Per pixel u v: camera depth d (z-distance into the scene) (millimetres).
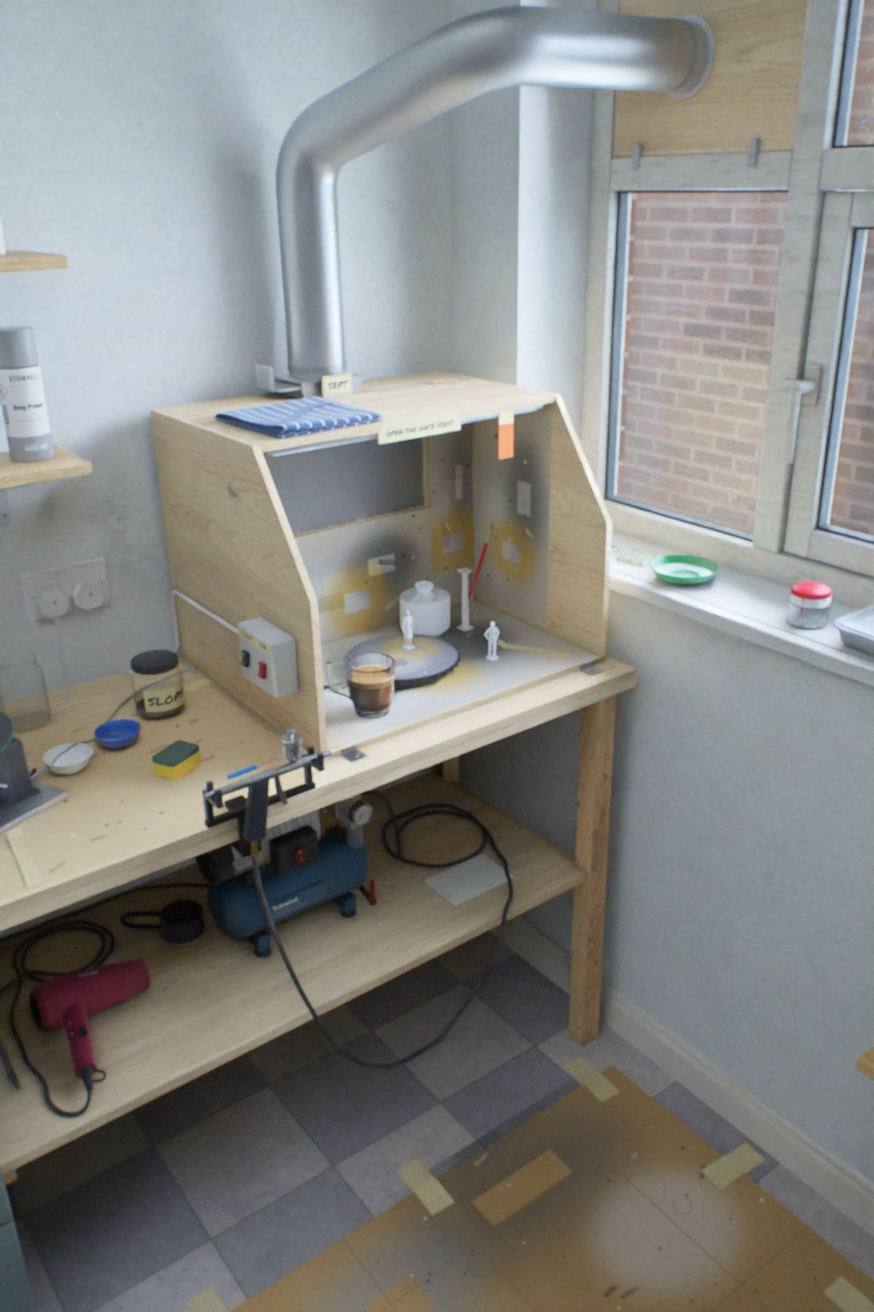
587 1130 2077
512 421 1844
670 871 2069
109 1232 1899
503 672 1893
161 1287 1802
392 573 2075
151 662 1754
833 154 1618
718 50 1733
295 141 1735
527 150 1914
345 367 1920
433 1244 1861
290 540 1543
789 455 1770
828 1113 1895
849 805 1690
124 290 1768
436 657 1899
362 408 1797
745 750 1836
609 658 1970
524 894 2052
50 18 1582
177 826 1480
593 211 2027
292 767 1470
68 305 1723
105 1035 1732
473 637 2040
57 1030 1744
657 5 1804
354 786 1610
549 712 1821
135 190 1729
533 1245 1856
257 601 1674
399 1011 2391
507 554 2093
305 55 1825
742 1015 2009
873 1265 1814
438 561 2135
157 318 1815
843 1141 1883
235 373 1930
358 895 2059
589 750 2009
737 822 1894
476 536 2159
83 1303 1779
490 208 2003
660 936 2142
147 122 1707
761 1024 1974
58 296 1709
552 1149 2038
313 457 1903
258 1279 1812
